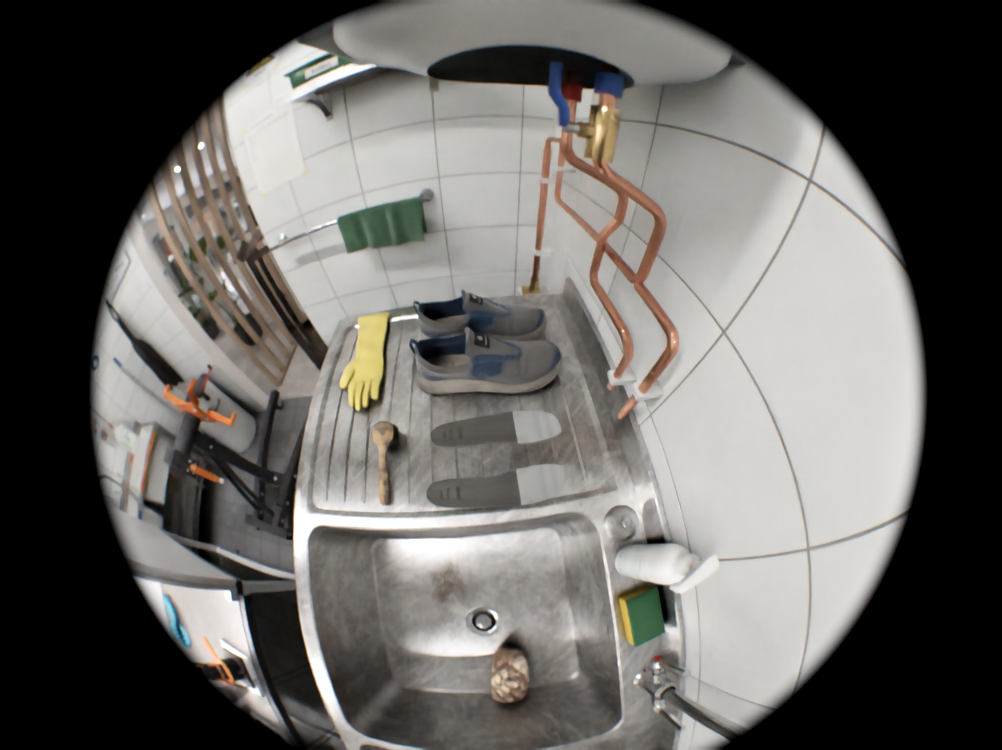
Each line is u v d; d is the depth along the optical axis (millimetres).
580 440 467
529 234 794
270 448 1282
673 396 316
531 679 363
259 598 692
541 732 162
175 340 588
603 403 503
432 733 148
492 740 142
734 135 81
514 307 572
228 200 596
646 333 364
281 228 523
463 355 519
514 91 340
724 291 194
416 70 81
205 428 840
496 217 723
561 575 540
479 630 453
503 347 476
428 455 445
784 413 138
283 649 528
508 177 599
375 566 527
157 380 623
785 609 72
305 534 333
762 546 139
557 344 593
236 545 845
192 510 638
